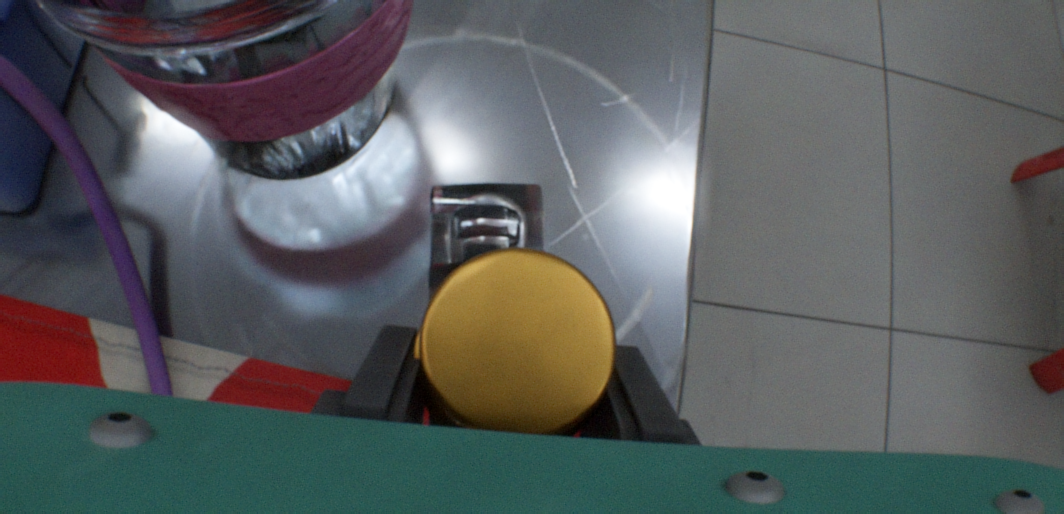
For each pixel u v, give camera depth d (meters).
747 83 1.144
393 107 0.272
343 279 0.255
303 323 0.250
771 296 1.057
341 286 0.254
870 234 1.095
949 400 1.037
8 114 0.223
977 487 0.050
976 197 1.130
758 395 1.019
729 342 1.035
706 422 1.004
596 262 0.263
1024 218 1.129
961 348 1.059
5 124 0.222
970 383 1.046
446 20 0.283
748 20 1.175
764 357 1.033
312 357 0.247
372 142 0.268
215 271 0.252
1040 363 1.036
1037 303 1.091
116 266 0.230
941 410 1.032
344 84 0.197
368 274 0.256
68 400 0.051
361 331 0.251
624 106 0.279
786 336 1.044
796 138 1.126
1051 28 1.248
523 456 0.052
